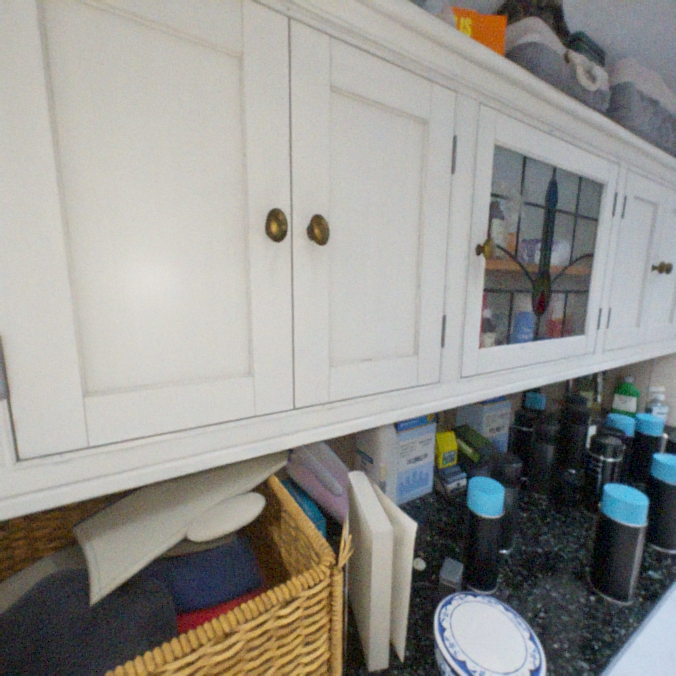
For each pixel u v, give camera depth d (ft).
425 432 2.875
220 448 1.460
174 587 1.376
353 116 1.594
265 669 1.125
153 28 1.161
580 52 2.324
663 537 2.347
